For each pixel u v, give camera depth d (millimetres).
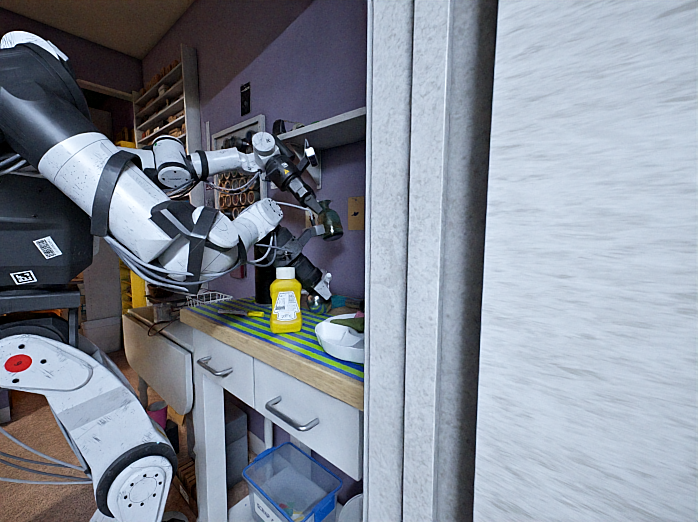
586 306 178
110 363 699
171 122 1794
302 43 1134
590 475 184
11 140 379
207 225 445
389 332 318
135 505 634
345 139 977
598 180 171
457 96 255
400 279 304
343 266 1084
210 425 924
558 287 186
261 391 658
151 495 652
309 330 705
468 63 247
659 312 160
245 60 1380
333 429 517
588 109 171
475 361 262
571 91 175
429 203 266
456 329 270
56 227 511
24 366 517
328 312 863
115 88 2115
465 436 273
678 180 152
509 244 200
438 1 249
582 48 171
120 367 2535
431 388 279
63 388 552
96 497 616
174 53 1853
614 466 176
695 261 151
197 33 1648
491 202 205
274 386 624
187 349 1046
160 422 1493
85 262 569
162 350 1126
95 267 2804
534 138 188
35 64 386
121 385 618
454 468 282
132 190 410
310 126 896
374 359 334
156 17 1773
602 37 166
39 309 540
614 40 163
